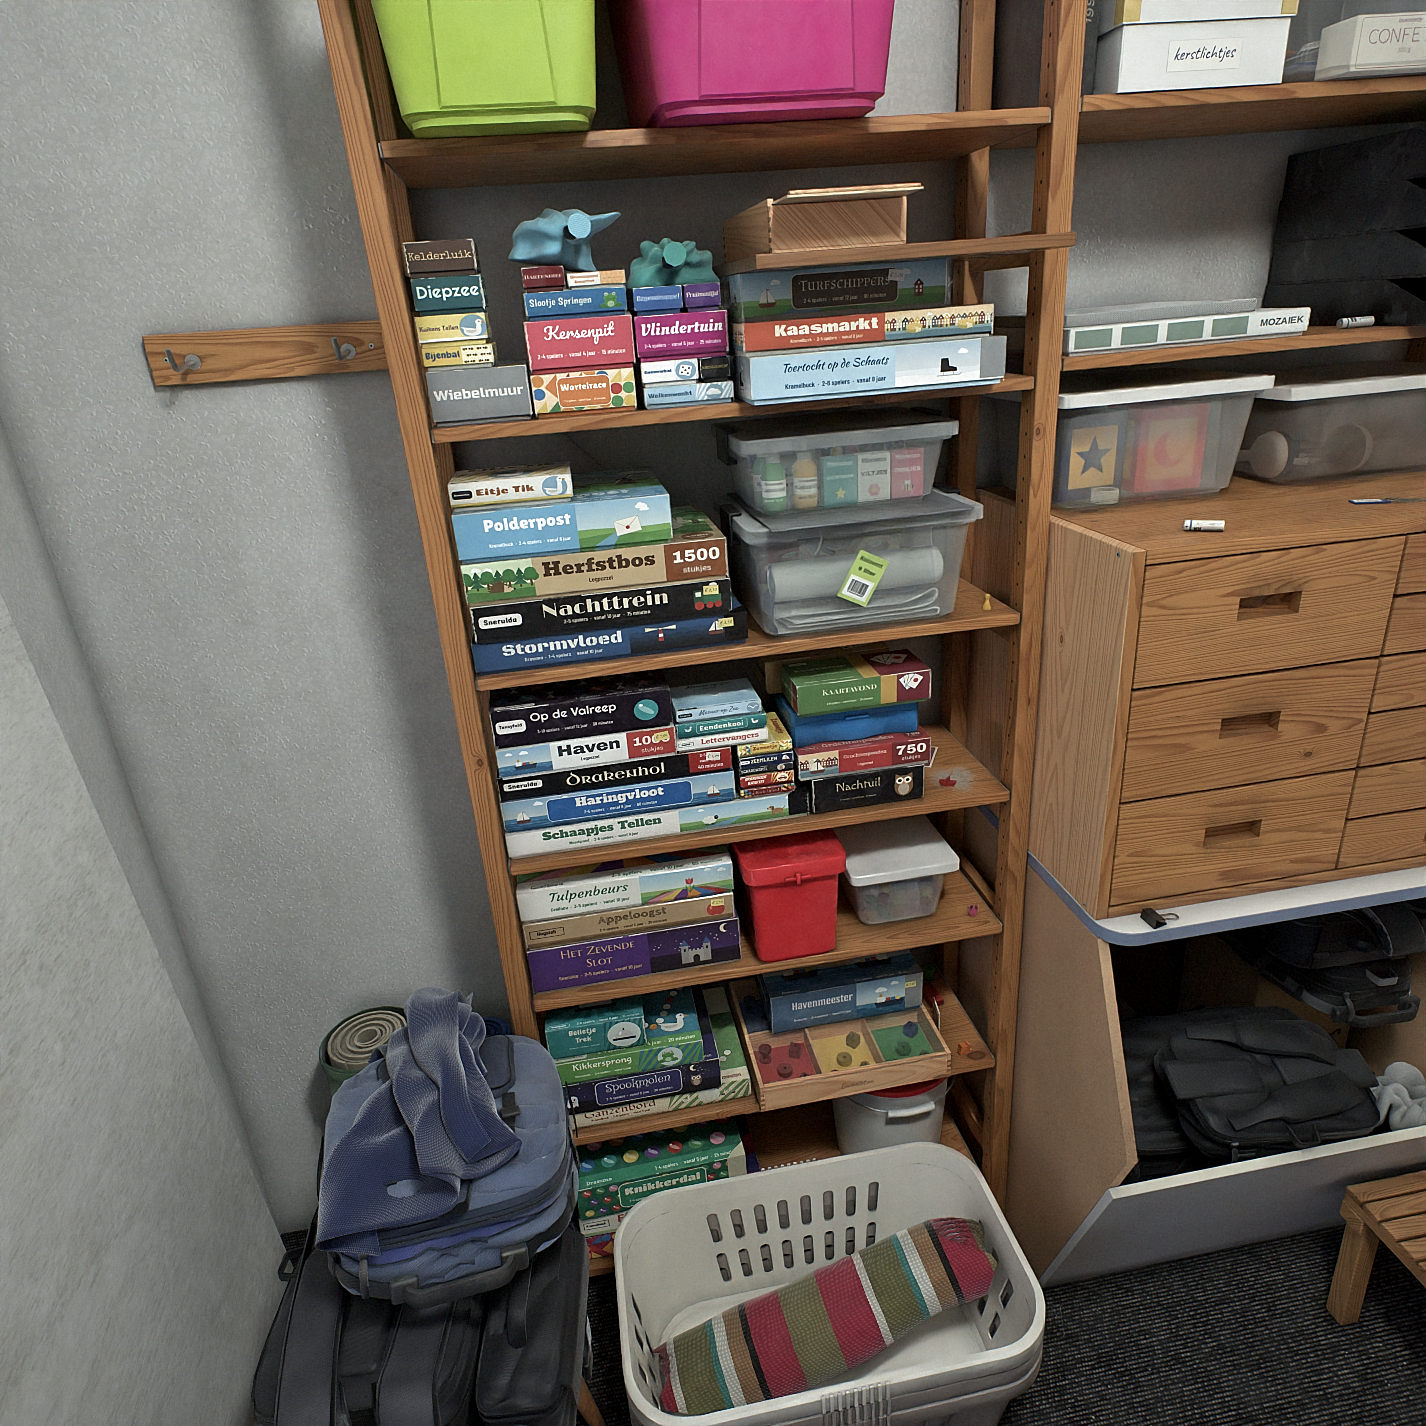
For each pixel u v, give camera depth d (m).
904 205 1.158
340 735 1.688
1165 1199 1.572
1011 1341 1.573
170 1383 1.298
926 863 1.655
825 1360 1.557
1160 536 1.300
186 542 1.528
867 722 1.551
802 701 1.486
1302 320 1.393
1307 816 1.454
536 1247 1.232
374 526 1.568
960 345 1.247
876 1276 1.613
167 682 1.604
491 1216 1.208
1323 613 1.324
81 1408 1.115
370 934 1.845
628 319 1.246
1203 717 1.354
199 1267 1.422
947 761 1.712
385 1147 1.239
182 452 1.479
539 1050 1.518
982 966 1.923
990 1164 1.922
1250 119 1.412
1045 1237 1.794
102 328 1.402
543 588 1.336
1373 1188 1.663
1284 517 1.348
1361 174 1.446
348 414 1.499
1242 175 1.600
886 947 1.671
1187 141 1.565
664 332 1.253
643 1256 1.700
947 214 1.542
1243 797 1.420
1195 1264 1.873
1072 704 1.439
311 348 1.441
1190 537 1.284
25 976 1.150
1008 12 1.377
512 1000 1.575
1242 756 1.392
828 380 1.236
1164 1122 1.693
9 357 1.396
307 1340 1.215
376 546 1.580
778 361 1.216
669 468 1.615
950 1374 1.416
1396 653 1.383
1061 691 1.467
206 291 1.407
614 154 1.203
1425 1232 1.584
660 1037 1.698
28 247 1.352
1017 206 1.556
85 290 1.381
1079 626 1.390
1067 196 1.258
